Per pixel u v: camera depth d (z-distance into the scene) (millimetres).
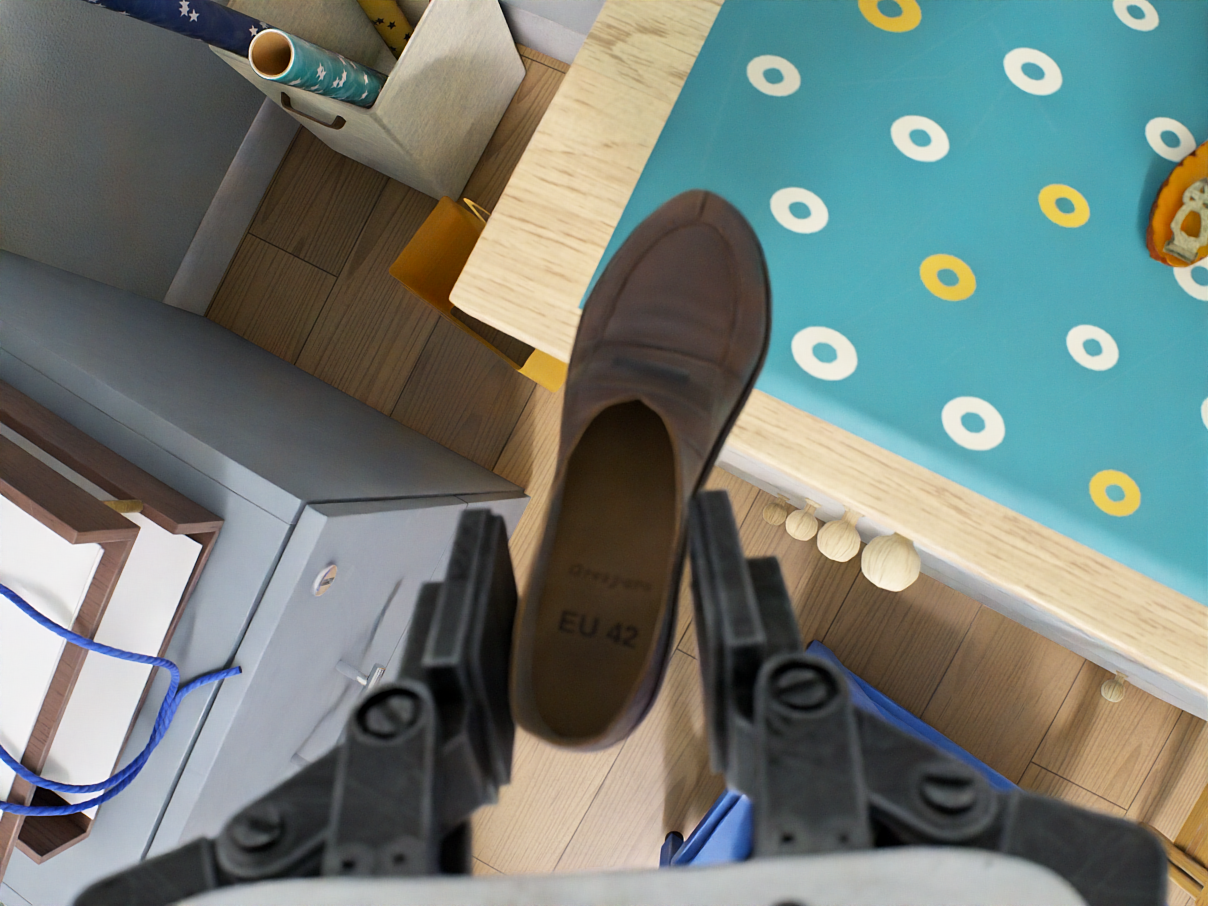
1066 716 1099
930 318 276
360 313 1249
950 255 275
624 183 291
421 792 95
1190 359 263
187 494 526
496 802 126
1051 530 269
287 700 605
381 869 86
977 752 1114
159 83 982
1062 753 1098
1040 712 1104
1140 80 267
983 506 272
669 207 168
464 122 1118
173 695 517
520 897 75
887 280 278
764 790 90
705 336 155
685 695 1171
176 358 777
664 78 290
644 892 74
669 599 139
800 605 1154
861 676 1140
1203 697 528
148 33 924
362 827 91
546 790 1193
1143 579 264
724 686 113
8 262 799
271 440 641
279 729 619
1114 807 1084
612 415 168
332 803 101
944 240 276
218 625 520
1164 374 264
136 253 1096
